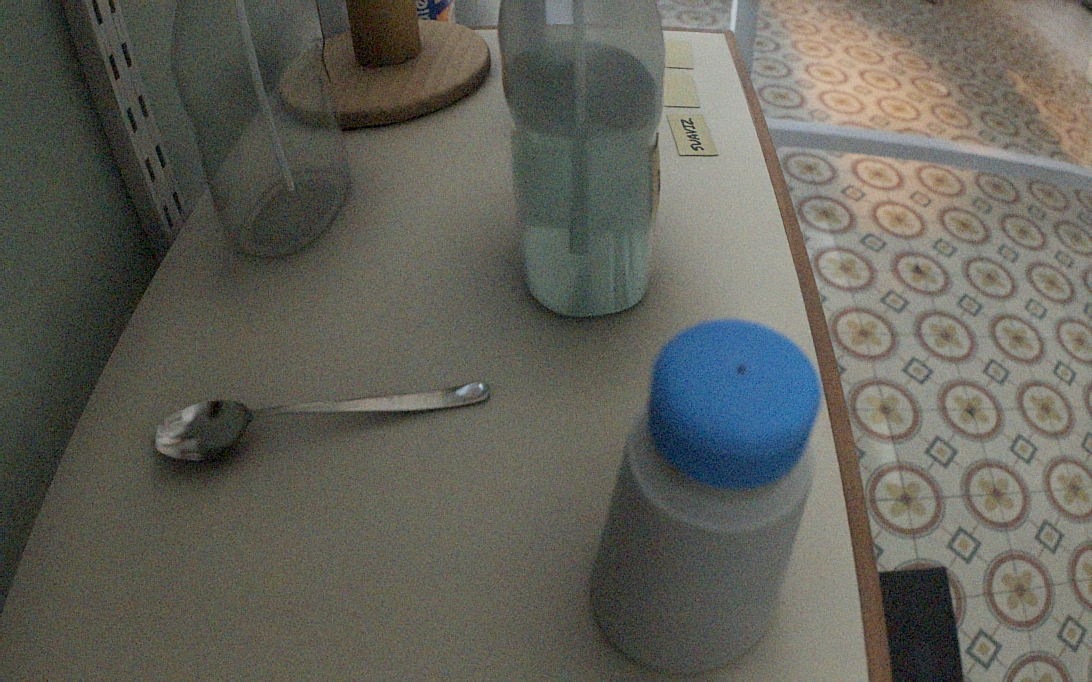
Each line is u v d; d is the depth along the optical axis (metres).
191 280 0.358
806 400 0.154
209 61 0.429
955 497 1.184
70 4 0.272
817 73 2.253
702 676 0.218
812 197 1.779
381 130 0.443
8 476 0.263
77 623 0.230
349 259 0.361
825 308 1.515
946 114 2.093
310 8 0.587
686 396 0.156
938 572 1.086
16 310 0.271
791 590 0.236
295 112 0.453
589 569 0.247
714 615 0.191
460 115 0.449
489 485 0.271
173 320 0.339
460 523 0.261
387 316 0.333
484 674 0.223
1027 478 1.191
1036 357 1.390
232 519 0.263
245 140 0.450
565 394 0.299
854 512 0.254
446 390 0.299
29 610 0.232
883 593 1.075
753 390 0.155
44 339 0.292
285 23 0.540
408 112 0.442
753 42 1.443
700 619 0.193
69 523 0.261
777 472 0.157
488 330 0.324
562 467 0.275
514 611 0.238
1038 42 2.631
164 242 0.382
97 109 0.317
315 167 0.420
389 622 0.236
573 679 0.220
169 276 0.362
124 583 0.243
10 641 0.222
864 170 1.862
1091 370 1.353
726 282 0.338
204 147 0.438
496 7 0.795
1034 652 0.959
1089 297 1.510
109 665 0.220
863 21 2.599
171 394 0.307
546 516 0.262
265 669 0.223
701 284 0.338
